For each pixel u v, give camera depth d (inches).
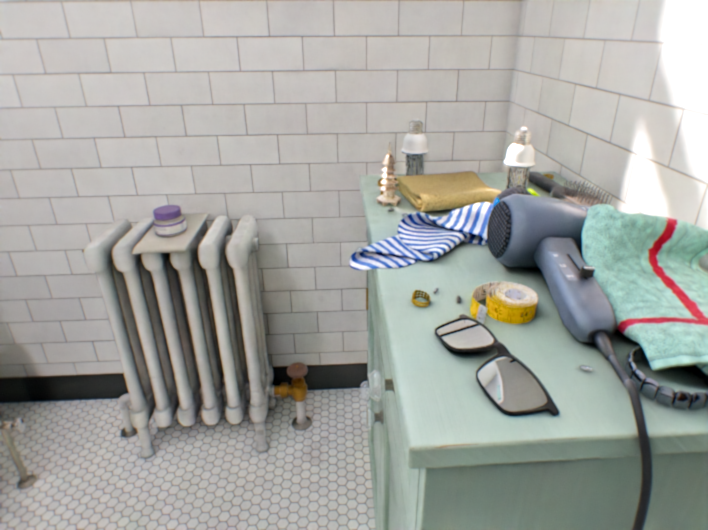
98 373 59.20
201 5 42.83
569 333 17.86
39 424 57.02
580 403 14.53
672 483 15.08
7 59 43.63
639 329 16.04
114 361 58.59
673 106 24.75
